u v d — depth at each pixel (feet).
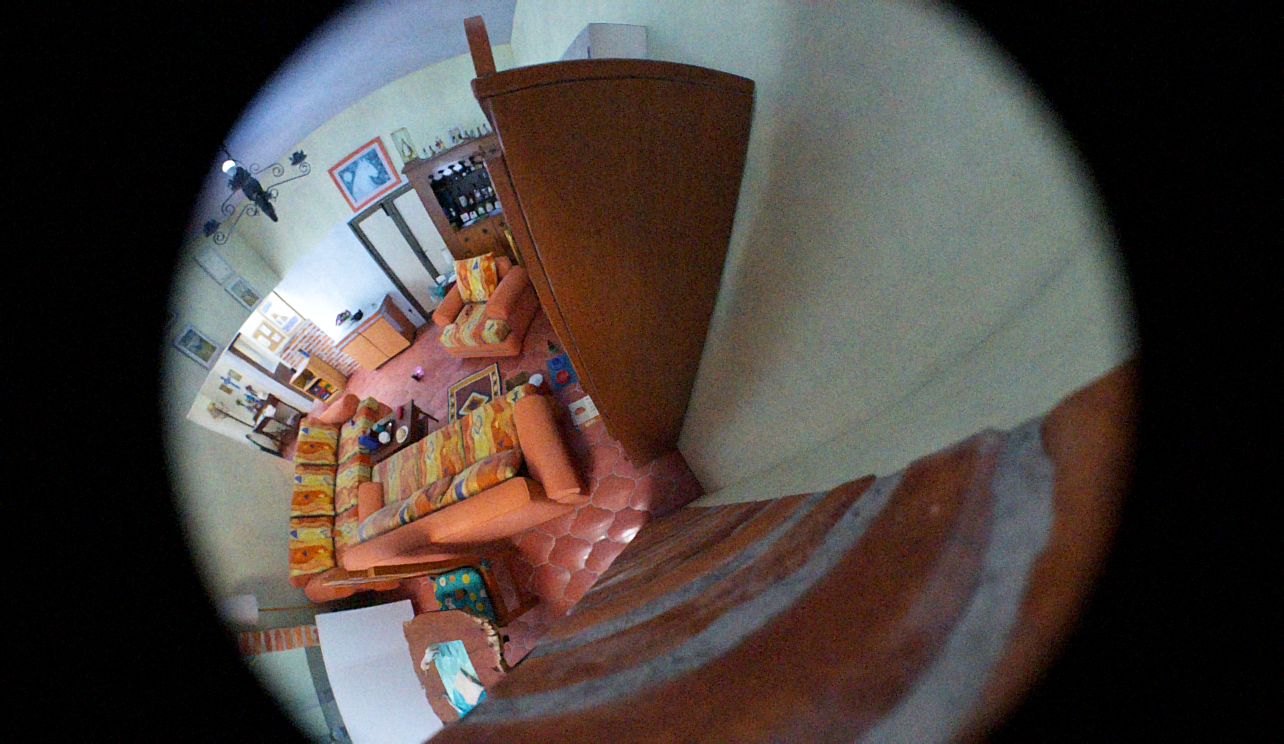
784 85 0.476
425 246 6.662
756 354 1.742
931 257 0.450
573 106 0.468
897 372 0.765
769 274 1.264
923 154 0.280
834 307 0.968
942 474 0.175
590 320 1.378
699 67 0.440
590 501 5.240
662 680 0.171
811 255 0.945
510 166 0.551
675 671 0.182
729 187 1.007
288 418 5.227
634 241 1.081
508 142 0.480
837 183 0.622
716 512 1.312
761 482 1.745
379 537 2.332
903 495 0.220
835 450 0.998
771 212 1.007
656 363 2.159
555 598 4.007
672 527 1.814
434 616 1.850
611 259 1.109
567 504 4.414
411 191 4.733
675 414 3.631
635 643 0.268
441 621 1.834
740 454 2.740
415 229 5.883
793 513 0.530
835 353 1.077
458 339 6.286
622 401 2.426
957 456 0.169
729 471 3.305
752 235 1.216
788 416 1.669
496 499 2.893
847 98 0.346
